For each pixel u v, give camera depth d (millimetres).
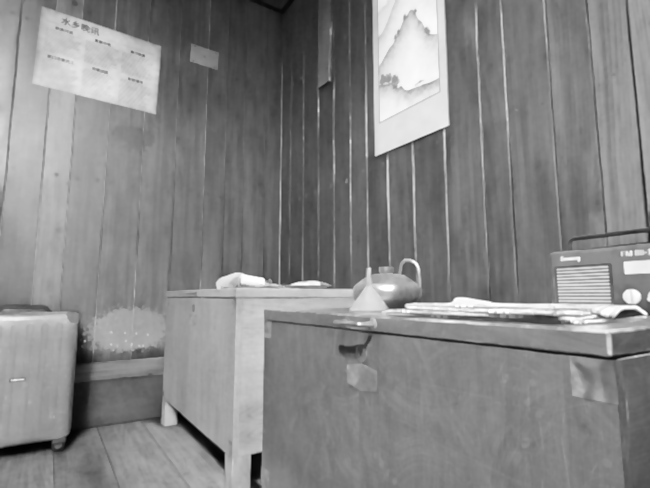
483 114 1370
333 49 2173
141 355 2047
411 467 670
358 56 1981
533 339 513
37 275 1849
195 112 2326
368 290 946
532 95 1233
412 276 1588
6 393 1520
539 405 506
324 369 895
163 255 2152
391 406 718
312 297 1440
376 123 1821
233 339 1284
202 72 2373
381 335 751
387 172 1751
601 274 808
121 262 2041
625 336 464
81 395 1893
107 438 1756
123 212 2069
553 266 897
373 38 1881
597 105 1079
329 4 2195
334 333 873
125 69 2142
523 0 1278
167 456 1565
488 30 1376
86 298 1944
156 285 2119
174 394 1802
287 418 1013
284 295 1379
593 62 1095
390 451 712
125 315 2026
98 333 1956
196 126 2320
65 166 1952
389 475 710
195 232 2256
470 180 1396
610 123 1051
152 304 2099
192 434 1808
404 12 1718
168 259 2164
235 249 2371
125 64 2145
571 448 472
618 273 782
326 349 894
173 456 1560
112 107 2091
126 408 1987
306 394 949
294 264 2362
